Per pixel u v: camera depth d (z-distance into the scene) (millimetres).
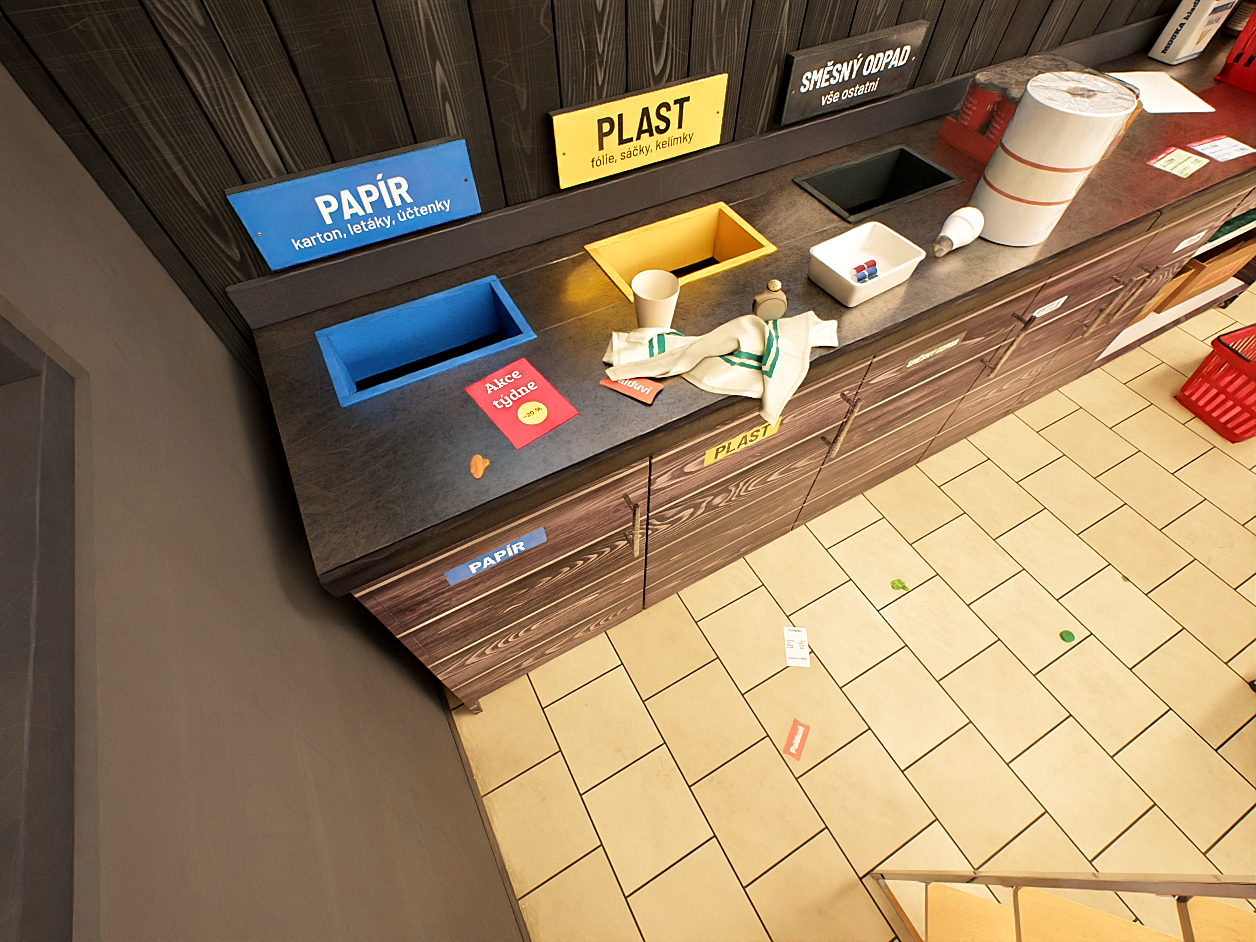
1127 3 1344
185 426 612
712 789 1269
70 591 360
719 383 811
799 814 1242
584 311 903
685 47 905
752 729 1340
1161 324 1989
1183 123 1256
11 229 461
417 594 835
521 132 876
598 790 1268
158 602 425
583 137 904
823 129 1141
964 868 1189
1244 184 1163
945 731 1338
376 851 604
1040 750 1316
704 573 1430
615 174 1006
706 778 1281
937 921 936
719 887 1169
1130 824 1235
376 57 723
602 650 1446
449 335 976
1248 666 1427
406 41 725
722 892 1164
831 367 859
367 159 787
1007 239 992
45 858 271
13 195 488
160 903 309
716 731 1337
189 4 613
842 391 1048
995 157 952
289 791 487
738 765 1296
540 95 851
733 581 1554
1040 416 1892
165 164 698
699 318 893
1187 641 1462
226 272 816
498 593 959
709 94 958
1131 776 1287
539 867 1188
